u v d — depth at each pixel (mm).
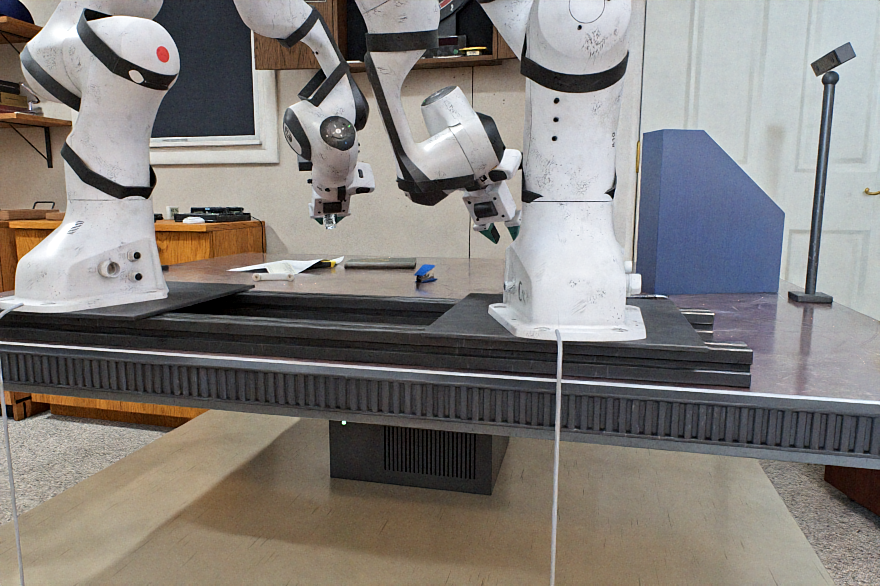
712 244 1257
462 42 2242
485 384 667
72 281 830
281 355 765
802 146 2067
